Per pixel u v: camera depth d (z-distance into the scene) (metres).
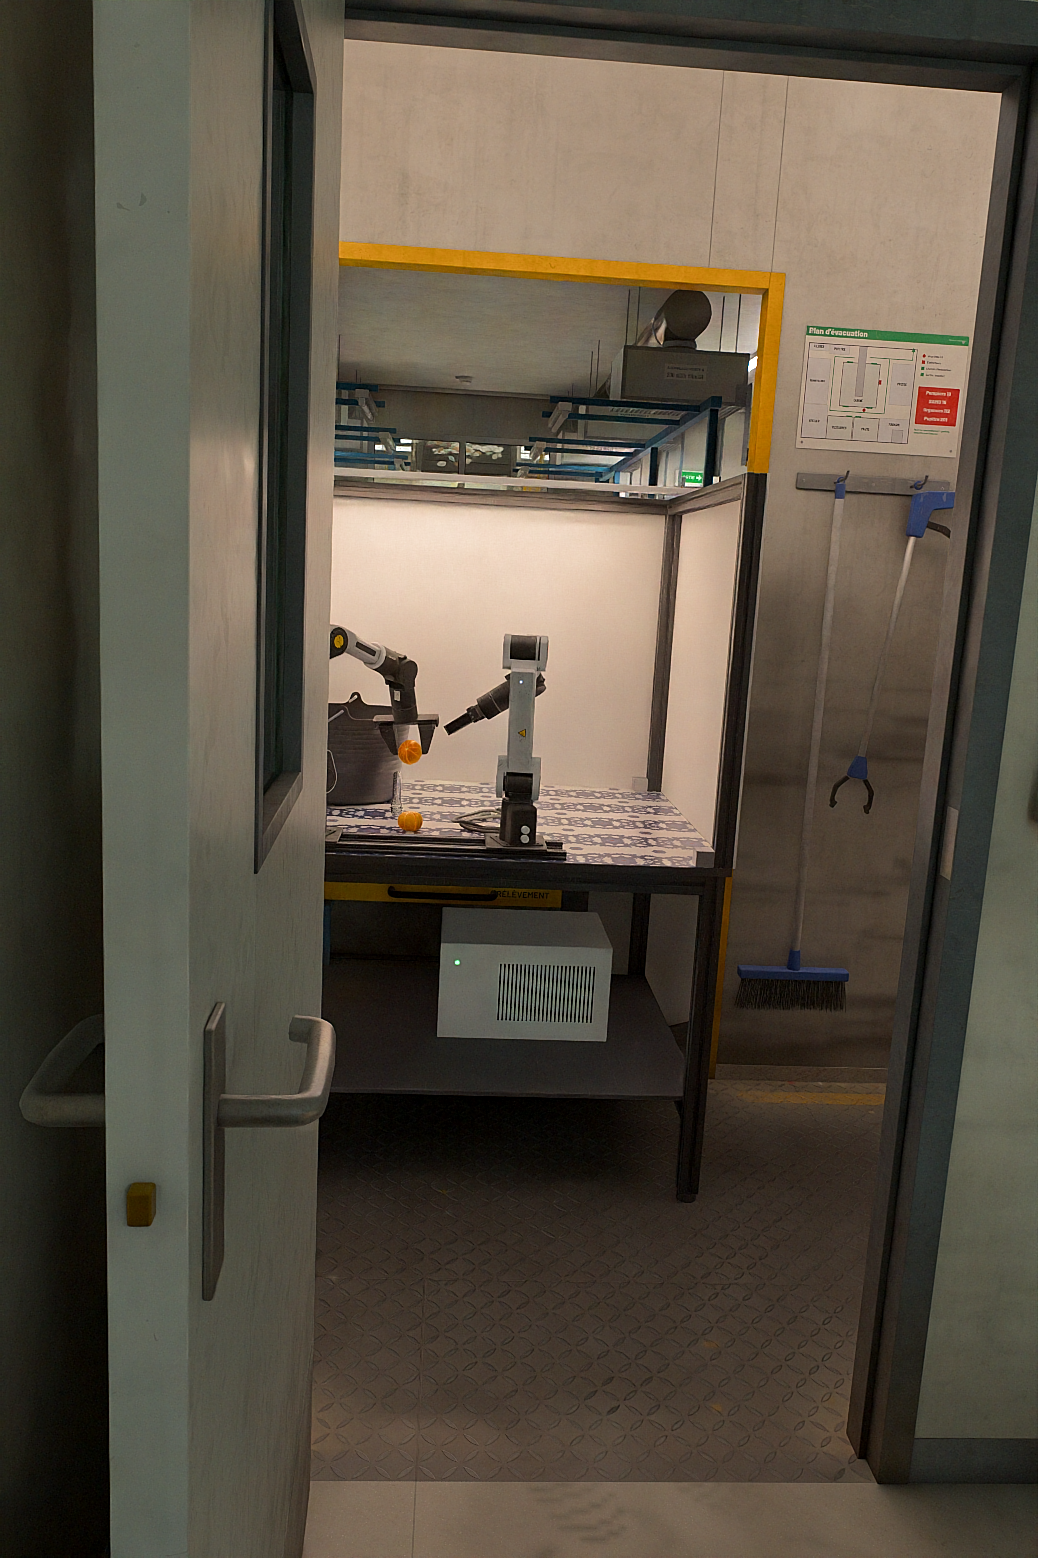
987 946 1.616
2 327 0.988
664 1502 1.704
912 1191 1.676
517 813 2.358
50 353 1.104
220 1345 0.742
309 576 1.161
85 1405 1.365
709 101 2.733
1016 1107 1.663
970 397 1.566
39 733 1.118
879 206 2.797
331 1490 1.693
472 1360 1.990
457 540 3.115
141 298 0.526
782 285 2.813
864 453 2.901
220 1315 0.737
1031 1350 1.737
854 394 2.871
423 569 3.123
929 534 2.946
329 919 3.494
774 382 2.853
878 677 2.940
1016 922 1.612
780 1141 2.842
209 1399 0.704
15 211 1.005
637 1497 1.711
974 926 1.605
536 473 8.932
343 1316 2.088
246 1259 0.858
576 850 2.480
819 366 2.854
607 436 6.938
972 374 1.563
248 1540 0.936
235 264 0.648
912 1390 1.733
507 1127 2.838
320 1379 1.923
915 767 3.055
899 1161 1.720
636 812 2.927
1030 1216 1.696
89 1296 1.363
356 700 3.057
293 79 0.982
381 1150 2.693
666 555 3.114
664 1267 2.291
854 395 2.872
